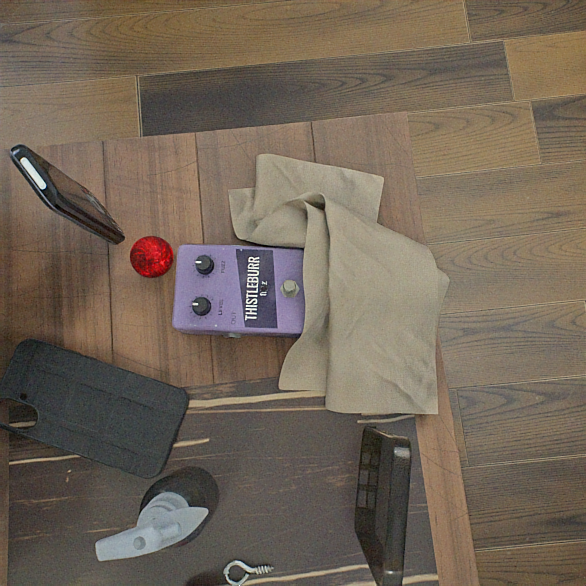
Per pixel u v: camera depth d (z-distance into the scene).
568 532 1.188
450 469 0.481
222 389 0.492
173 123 1.360
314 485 0.478
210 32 1.405
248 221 0.518
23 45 1.398
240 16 1.413
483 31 1.405
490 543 1.184
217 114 1.365
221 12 1.415
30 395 0.482
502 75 1.383
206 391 0.492
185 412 0.489
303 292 0.469
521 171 1.337
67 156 0.534
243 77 1.383
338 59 1.391
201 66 1.388
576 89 1.375
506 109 1.366
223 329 0.464
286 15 1.414
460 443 1.221
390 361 0.482
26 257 0.516
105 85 1.379
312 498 0.476
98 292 0.510
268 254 0.475
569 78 1.381
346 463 0.481
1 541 0.471
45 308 0.507
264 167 0.517
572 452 1.218
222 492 0.477
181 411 0.478
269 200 0.516
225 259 0.474
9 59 1.391
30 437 0.474
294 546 0.469
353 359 0.475
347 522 0.472
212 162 0.533
